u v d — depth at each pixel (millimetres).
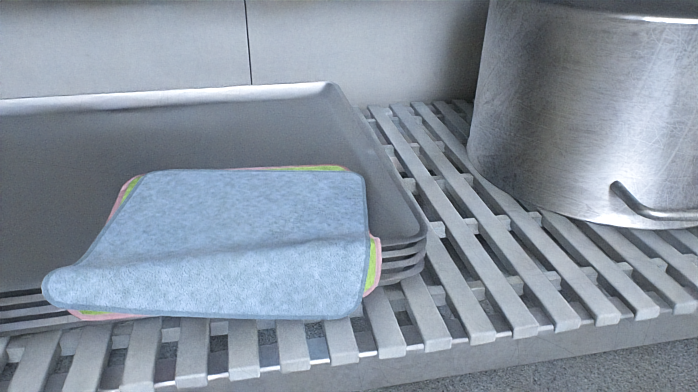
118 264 357
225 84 754
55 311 351
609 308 405
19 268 385
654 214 450
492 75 554
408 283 429
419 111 777
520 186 546
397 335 377
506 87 531
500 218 524
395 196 459
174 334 388
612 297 426
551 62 478
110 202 469
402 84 809
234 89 700
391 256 392
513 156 543
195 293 353
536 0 476
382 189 486
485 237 502
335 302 382
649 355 692
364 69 785
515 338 390
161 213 446
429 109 786
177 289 350
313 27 739
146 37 701
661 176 477
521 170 539
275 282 365
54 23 671
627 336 420
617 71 446
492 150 571
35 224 436
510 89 526
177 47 716
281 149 572
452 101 823
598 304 409
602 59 448
